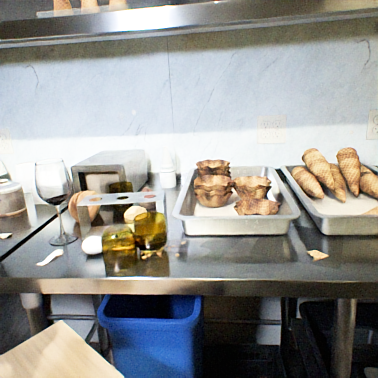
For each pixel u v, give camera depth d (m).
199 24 0.949
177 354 0.842
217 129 1.317
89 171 1.104
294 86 1.236
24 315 1.454
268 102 1.264
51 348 0.677
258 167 1.255
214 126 1.315
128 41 1.256
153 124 1.341
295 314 1.556
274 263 0.697
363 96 1.219
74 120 1.375
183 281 0.665
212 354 1.616
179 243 0.813
